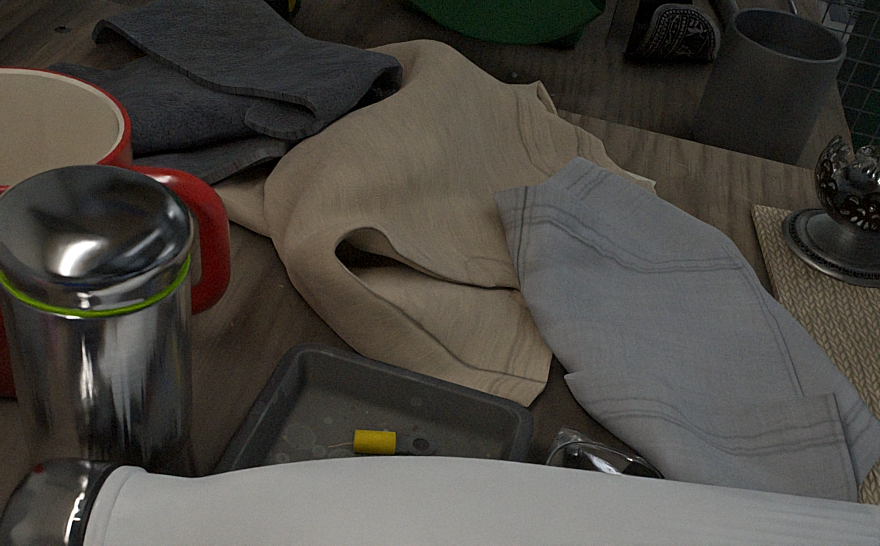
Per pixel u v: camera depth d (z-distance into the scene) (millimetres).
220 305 432
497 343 432
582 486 265
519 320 447
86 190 272
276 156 478
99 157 378
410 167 458
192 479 280
